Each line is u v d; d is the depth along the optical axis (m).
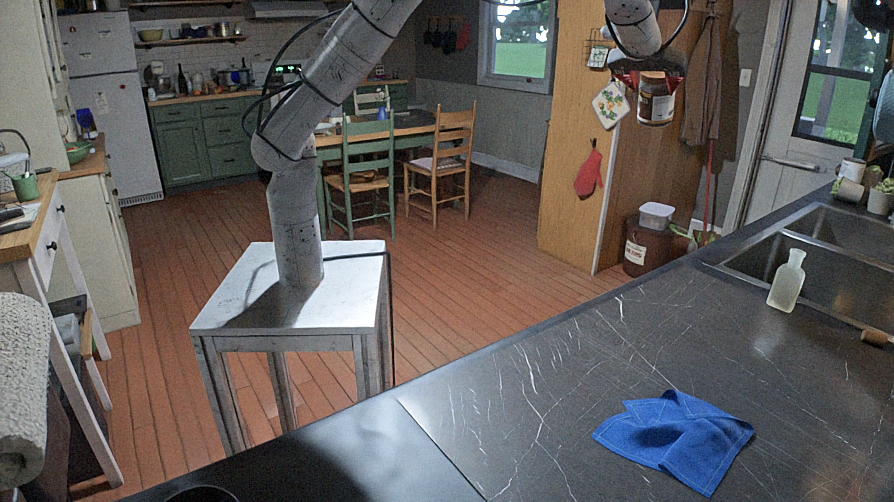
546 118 4.440
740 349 0.778
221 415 0.896
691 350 0.781
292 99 0.766
